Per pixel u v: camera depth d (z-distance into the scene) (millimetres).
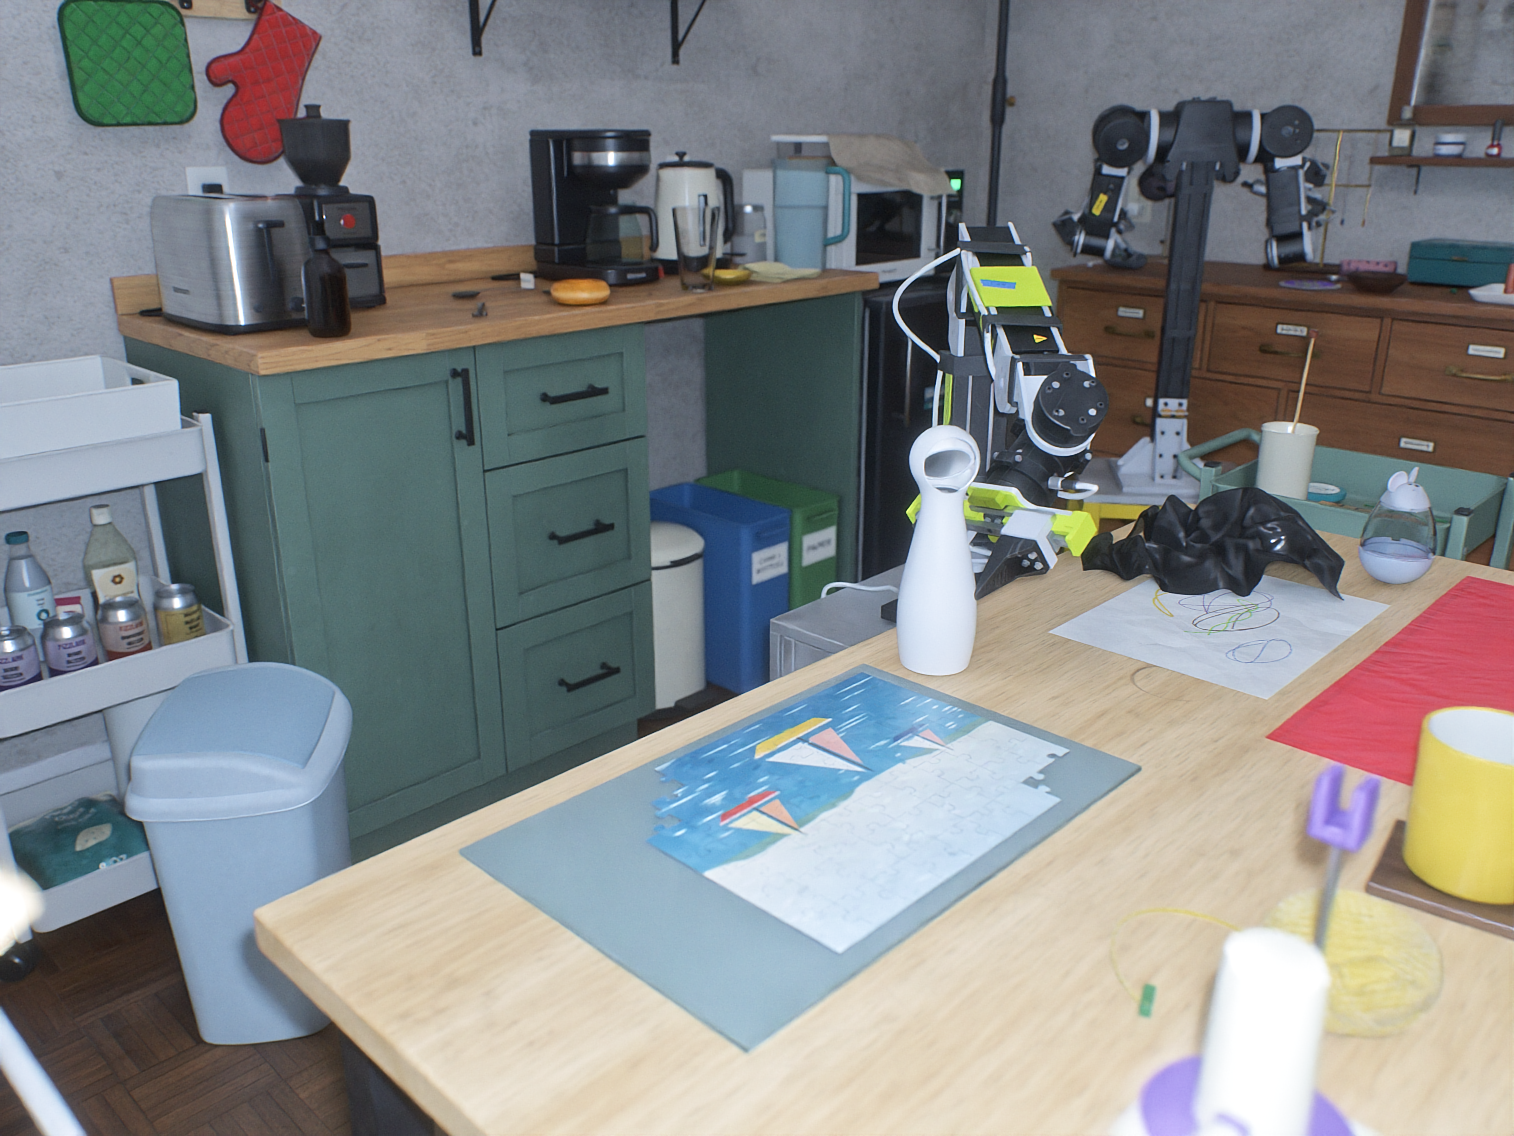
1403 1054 639
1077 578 1310
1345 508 1480
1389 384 2573
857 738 954
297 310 1861
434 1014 668
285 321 1862
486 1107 605
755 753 931
